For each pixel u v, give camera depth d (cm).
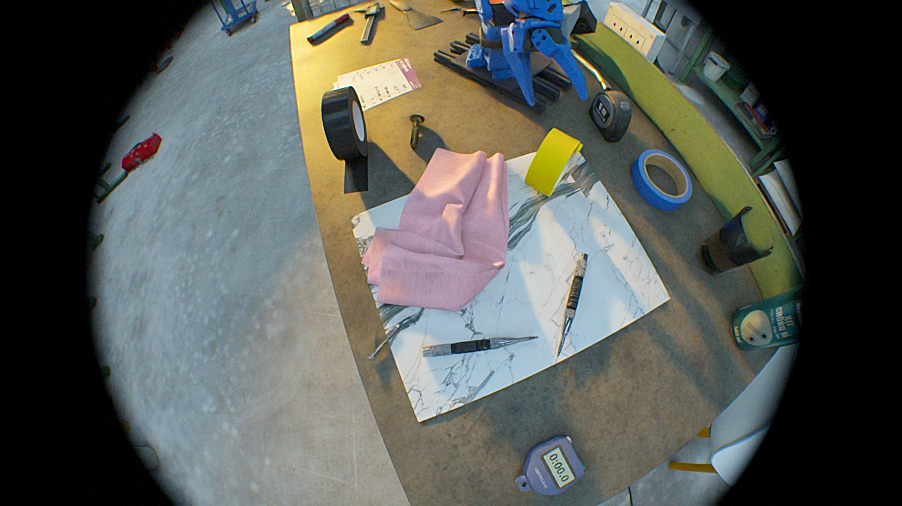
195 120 179.4
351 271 36.0
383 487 96.9
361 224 37.9
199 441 102.0
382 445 102.7
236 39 228.2
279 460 100.5
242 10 233.2
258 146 158.6
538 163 32.2
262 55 202.3
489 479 27.3
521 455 28.0
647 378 29.7
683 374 29.3
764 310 24.4
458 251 33.5
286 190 144.6
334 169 41.6
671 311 32.1
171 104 198.0
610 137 40.2
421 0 60.9
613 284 33.6
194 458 98.7
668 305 32.4
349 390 110.4
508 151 41.1
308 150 43.4
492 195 36.2
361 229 37.7
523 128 42.5
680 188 37.1
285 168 150.0
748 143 147.6
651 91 39.5
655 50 36.2
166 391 110.0
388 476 98.4
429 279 33.2
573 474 25.2
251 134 163.4
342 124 33.5
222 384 111.8
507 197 38.0
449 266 32.2
